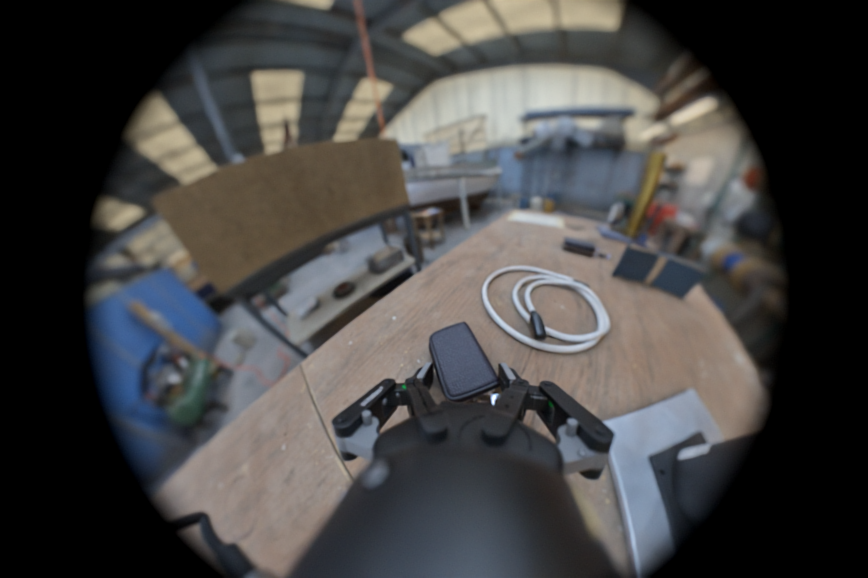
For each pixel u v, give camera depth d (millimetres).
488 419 56
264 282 758
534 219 539
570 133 2501
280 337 920
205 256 435
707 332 86
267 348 1306
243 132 2579
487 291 249
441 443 51
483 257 339
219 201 416
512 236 418
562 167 3952
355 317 1540
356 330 221
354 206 1055
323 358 186
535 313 174
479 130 4791
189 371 554
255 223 603
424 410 67
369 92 4038
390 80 3725
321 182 807
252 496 52
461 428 60
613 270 222
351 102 4239
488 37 1752
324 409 133
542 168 4398
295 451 96
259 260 684
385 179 1149
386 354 184
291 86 2242
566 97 2491
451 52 2523
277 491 64
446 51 2485
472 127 4845
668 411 60
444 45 2217
